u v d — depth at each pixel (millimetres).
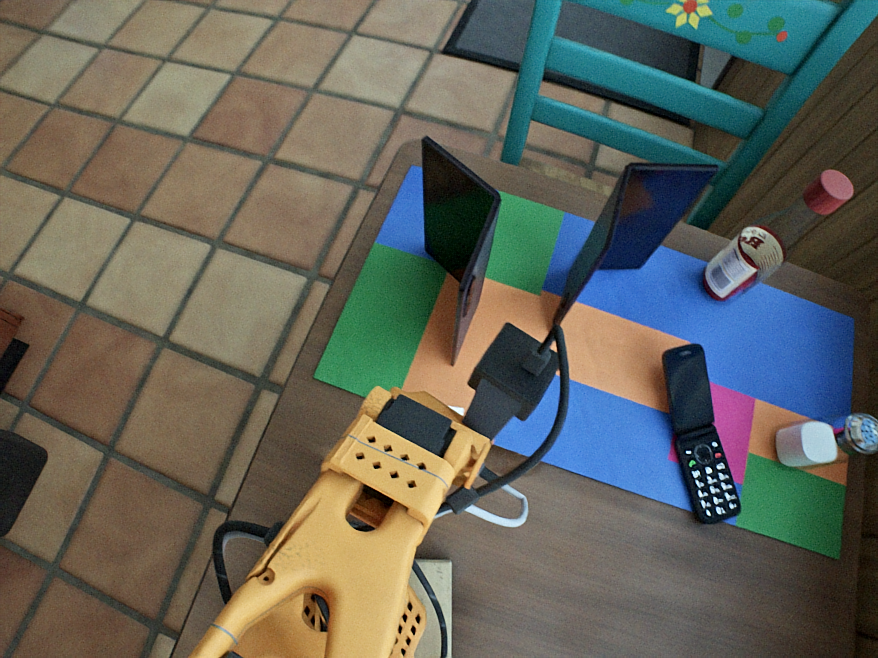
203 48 1623
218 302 1278
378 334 448
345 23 1658
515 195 503
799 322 456
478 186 319
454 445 222
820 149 728
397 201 496
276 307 1274
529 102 752
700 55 1631
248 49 1618
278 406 427
